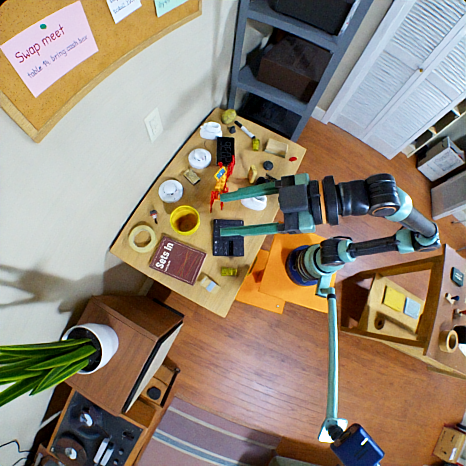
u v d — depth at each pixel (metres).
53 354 0.388
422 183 2.129
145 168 0.737
